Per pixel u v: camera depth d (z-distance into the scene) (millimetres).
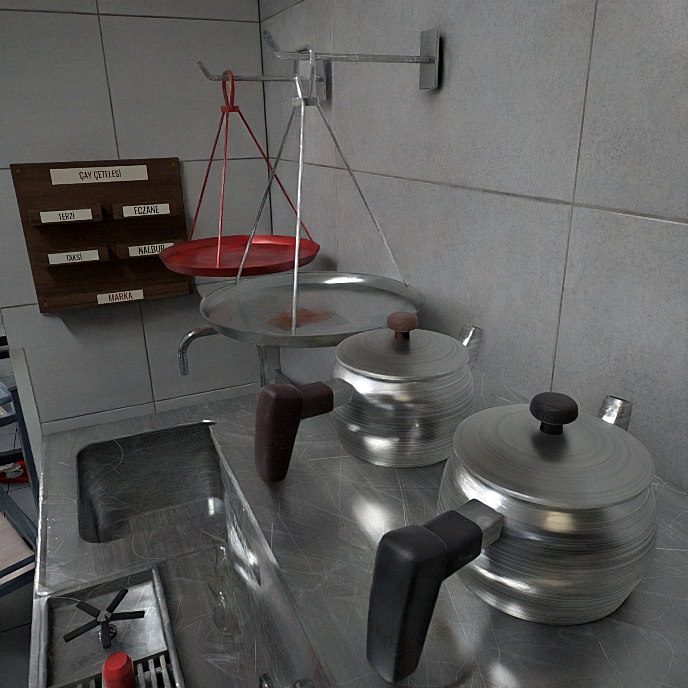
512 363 726
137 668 779
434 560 288
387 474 495
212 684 790
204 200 1441
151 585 952
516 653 328
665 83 487
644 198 522
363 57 721
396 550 286
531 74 621
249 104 1414
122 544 1059
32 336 1377
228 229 1487
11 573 1749
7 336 1355
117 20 1250
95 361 1455
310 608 360
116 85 1287
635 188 528
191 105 1362
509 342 724
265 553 448
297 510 451
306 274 938
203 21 1318
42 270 1327
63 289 1358
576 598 325
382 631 296
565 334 636
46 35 1208
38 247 1309
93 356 1449
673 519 434
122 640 853
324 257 1234
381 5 871
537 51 608
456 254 797
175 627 880
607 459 338
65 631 870
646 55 498
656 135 501
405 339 515
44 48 1213
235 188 1463
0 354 3801
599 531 317
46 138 1265
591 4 540
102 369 1468
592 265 587
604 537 317
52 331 1392
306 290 896
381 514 445
